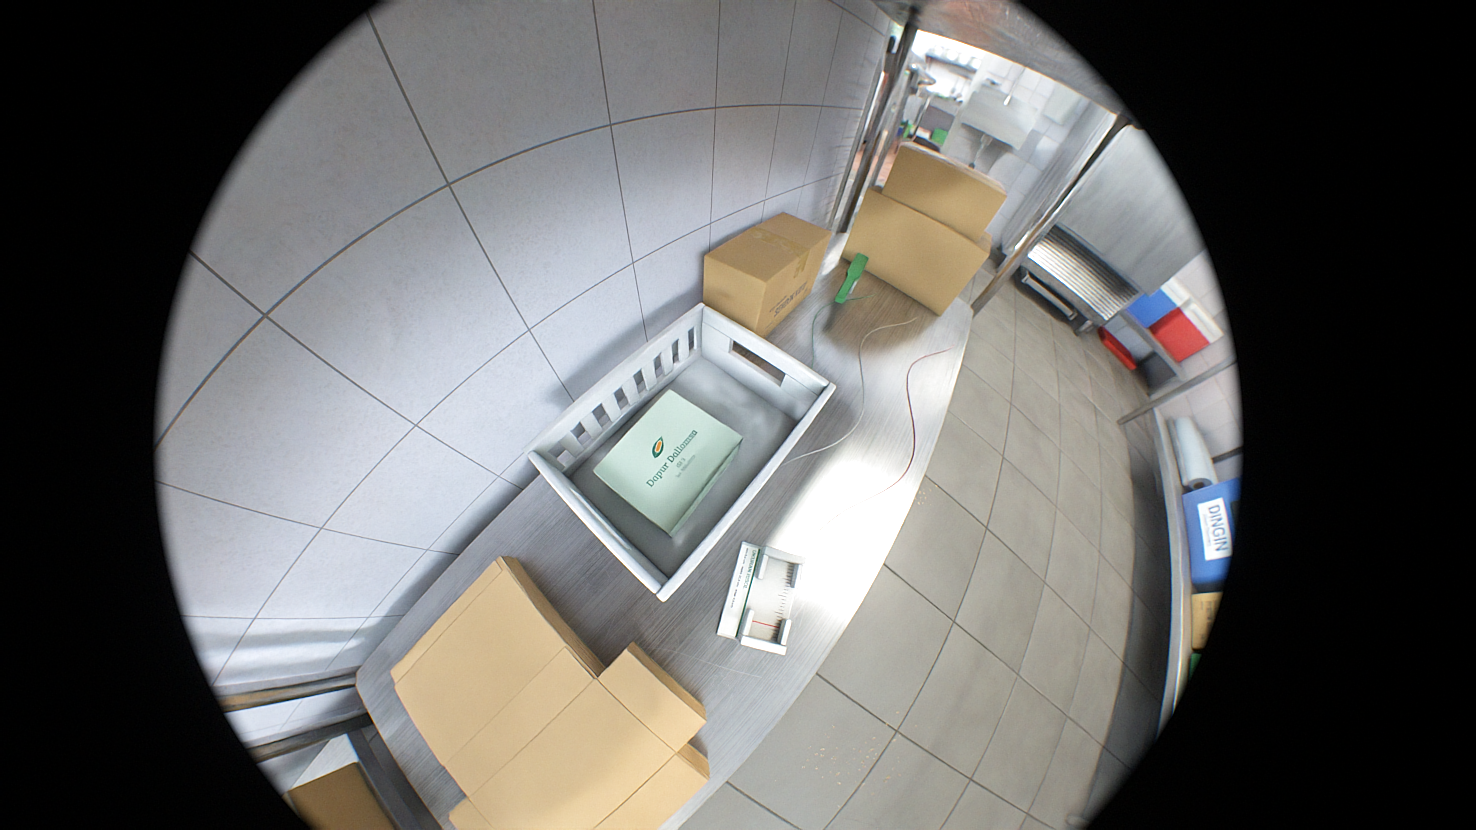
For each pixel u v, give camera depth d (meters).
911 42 0.326
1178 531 0.393
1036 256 1.031
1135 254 0.597
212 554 0.112
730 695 0.330
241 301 0.091
